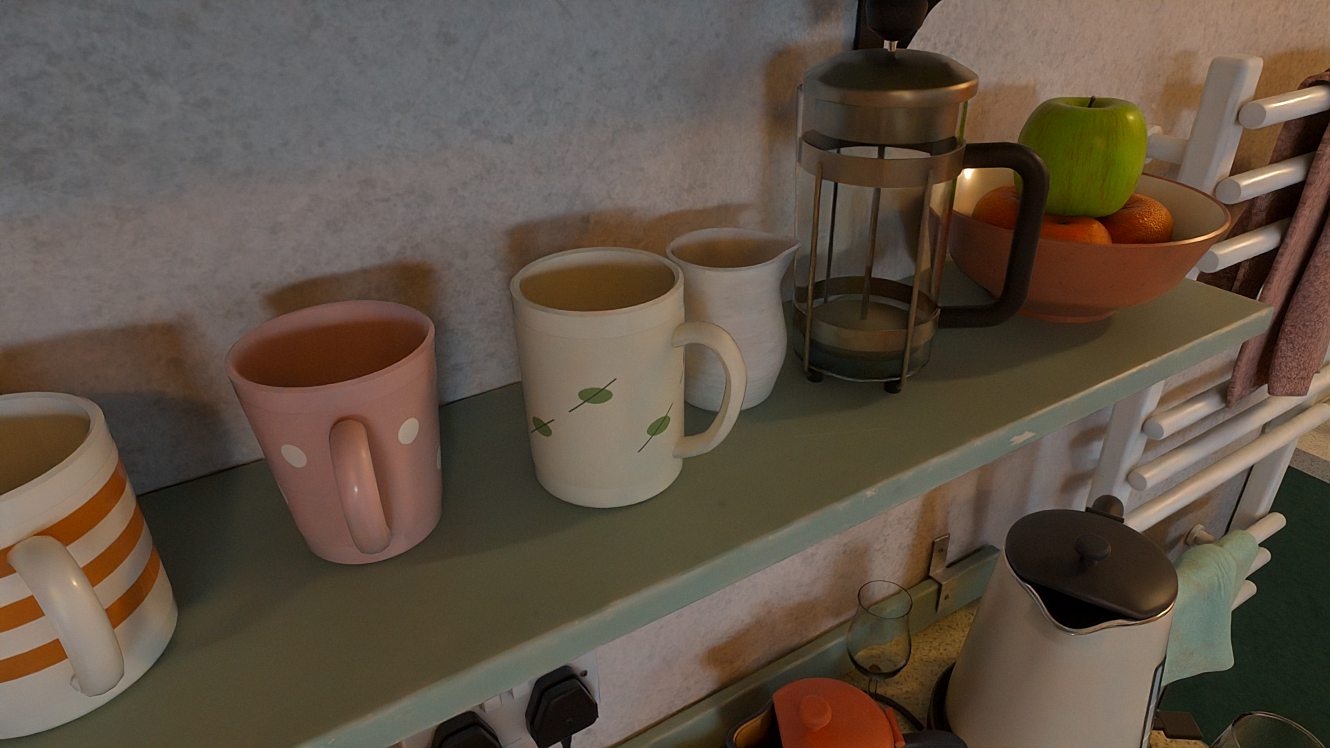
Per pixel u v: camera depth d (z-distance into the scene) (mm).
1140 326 557
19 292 359
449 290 463
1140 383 517
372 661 323
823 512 397
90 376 386
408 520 367
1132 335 546
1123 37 686
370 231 427
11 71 328
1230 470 953
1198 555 1059
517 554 374
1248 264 804
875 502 416
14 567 256
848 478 418
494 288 477
